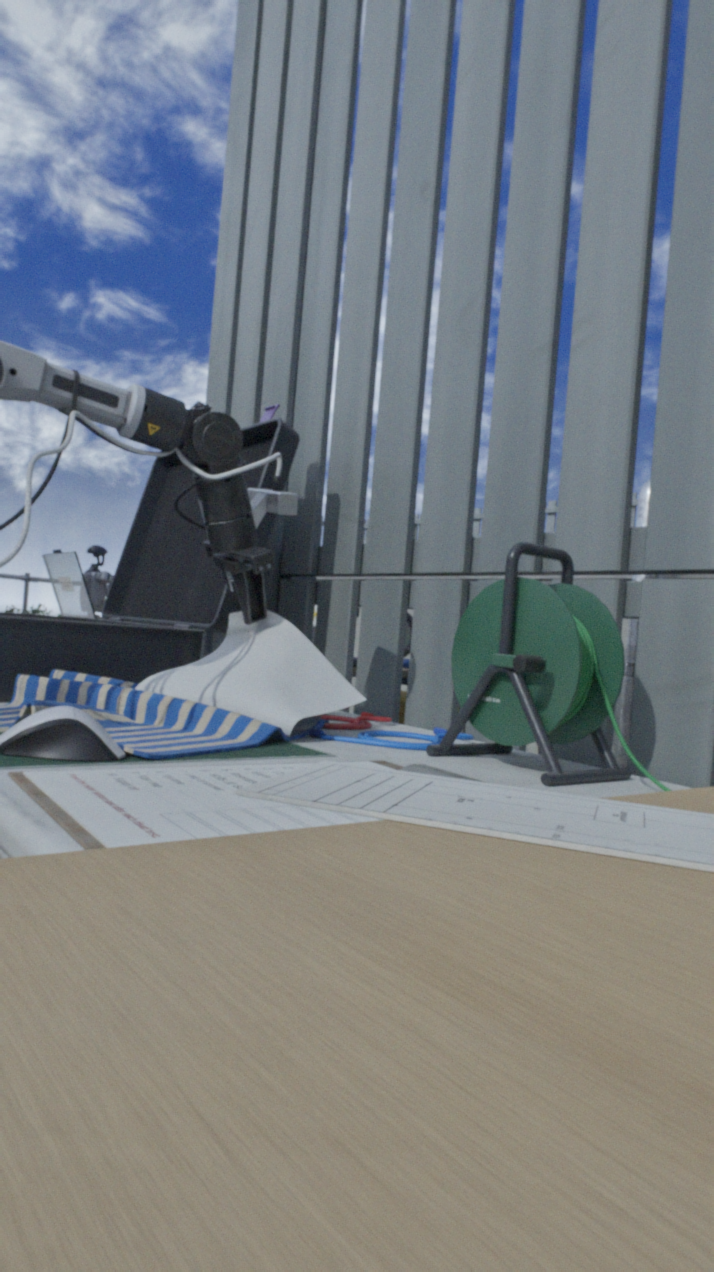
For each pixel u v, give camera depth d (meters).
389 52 1.259
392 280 1.216
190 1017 0.127
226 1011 0.130
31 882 0.183
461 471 1.071
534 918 0.186
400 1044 0.124
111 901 0.175
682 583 0.807
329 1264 0.080
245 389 1.564
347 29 1.359
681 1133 0.107
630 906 0.201
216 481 0.890
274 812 0.505
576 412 0.926
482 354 1.062
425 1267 0.081
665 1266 0.083
